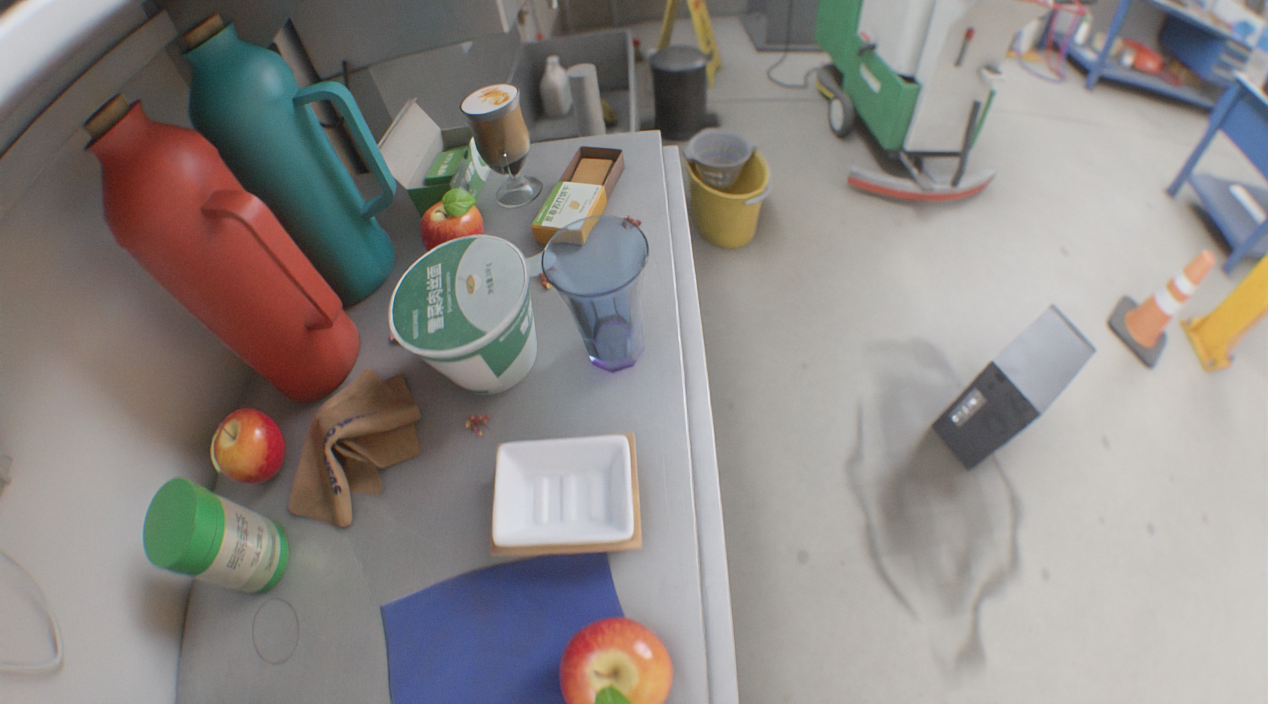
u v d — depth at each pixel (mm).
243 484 436
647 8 2932
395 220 652
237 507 353
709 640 367
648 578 375
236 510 346
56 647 192
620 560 385
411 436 458
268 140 372
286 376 442
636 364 489
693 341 532
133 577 306
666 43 2439
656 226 595
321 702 316
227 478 440
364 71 636
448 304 408
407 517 414
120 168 233
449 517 413
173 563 266
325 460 390
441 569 386
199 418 441
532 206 636
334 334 476
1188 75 2334
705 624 375
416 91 795
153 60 339
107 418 312
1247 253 1352
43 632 184
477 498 422
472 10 584
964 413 1140
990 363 992
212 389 466
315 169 433
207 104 317
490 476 433
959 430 1181
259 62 338
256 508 420
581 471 408
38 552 204
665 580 373
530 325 453
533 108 2040
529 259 431
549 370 492
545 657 343
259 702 309
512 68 1750
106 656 243
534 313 534
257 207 309
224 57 312
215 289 332
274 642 344
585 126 1134
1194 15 1728
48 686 168
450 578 380
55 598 208
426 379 497
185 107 403
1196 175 1678
